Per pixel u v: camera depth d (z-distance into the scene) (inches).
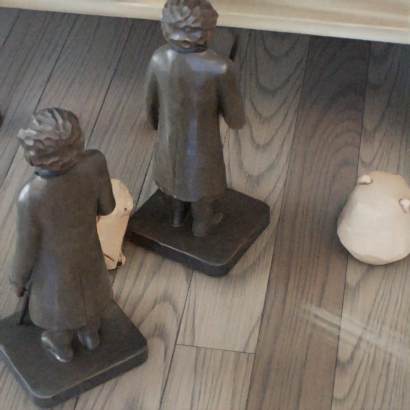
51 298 43.21
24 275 42.42
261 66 62.48
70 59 63.00
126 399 46.13
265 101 60.23
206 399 46.14
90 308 44.12
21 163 56.67
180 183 49.05
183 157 48.21
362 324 49.02
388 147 57.52
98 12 51.84
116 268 51.46
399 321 49.13
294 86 61.18
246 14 50.70
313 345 48.18
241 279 50.95
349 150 57.35
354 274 51.16
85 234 42.12
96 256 43.22
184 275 51.13
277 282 50.82
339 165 56.52
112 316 48.23
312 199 54.74
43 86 61.22
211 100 46.26
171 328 48.88
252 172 56.15
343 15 50.61
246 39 64.34
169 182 49.36
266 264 51.62
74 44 64.04
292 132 58.38
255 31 64.92
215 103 46.52
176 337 48.52
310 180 55.72
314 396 46.23
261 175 55.99
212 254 50.87
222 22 51.13
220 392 46.39
